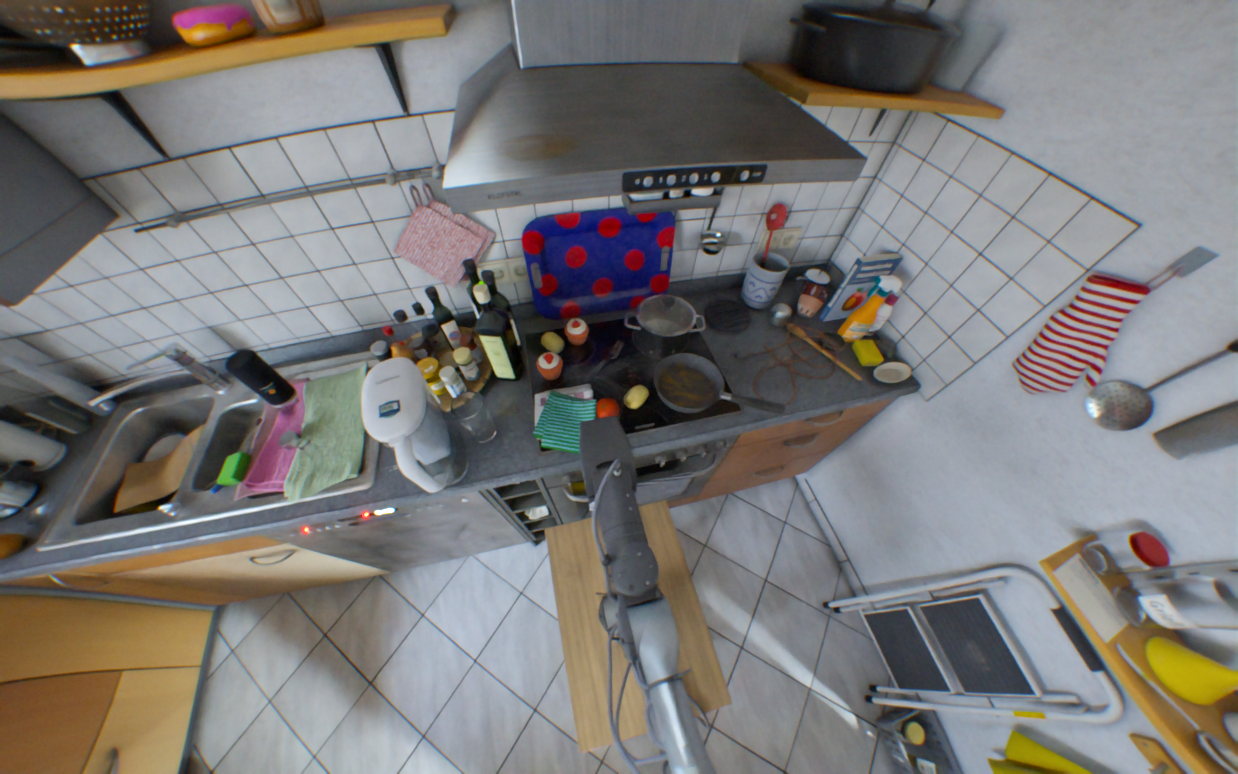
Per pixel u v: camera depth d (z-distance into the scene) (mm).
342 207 748
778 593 1450
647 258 1062
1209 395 464
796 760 1129
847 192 1035
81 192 543
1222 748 430
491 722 1188
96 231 565
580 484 1025
